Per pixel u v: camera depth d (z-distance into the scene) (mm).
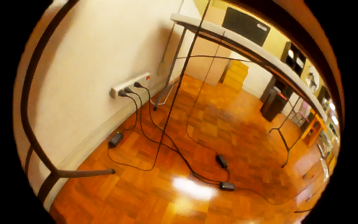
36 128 159
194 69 2006
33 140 74
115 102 607
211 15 1475
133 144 656
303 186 596
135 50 561
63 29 149
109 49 388
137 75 709
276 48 2047
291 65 1949
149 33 590
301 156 1140
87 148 468
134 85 657
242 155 853
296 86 524
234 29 702
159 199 449
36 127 159
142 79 729
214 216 421
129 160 566
